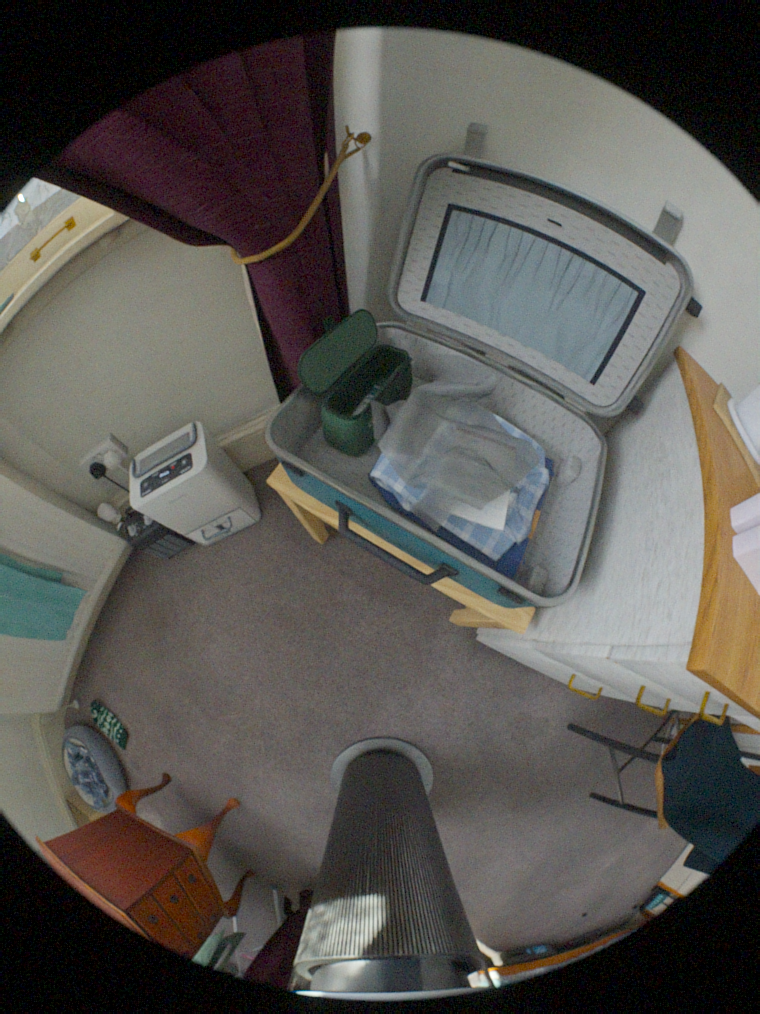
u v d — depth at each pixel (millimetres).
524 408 480
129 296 308
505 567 414
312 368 374
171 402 598
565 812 541
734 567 135
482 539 405
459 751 679
